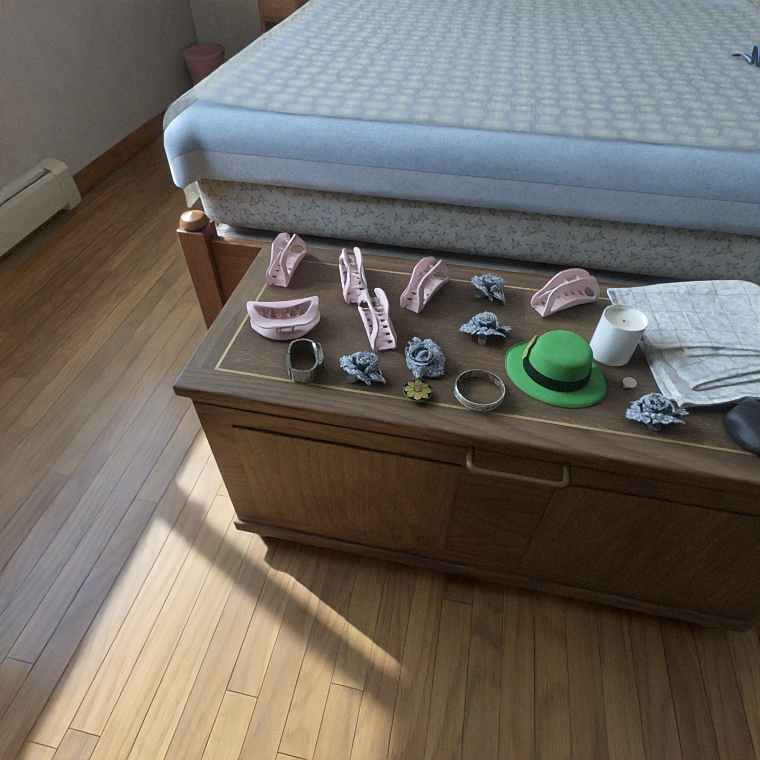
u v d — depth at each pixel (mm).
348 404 664
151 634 918
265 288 833
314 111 936
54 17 1789
